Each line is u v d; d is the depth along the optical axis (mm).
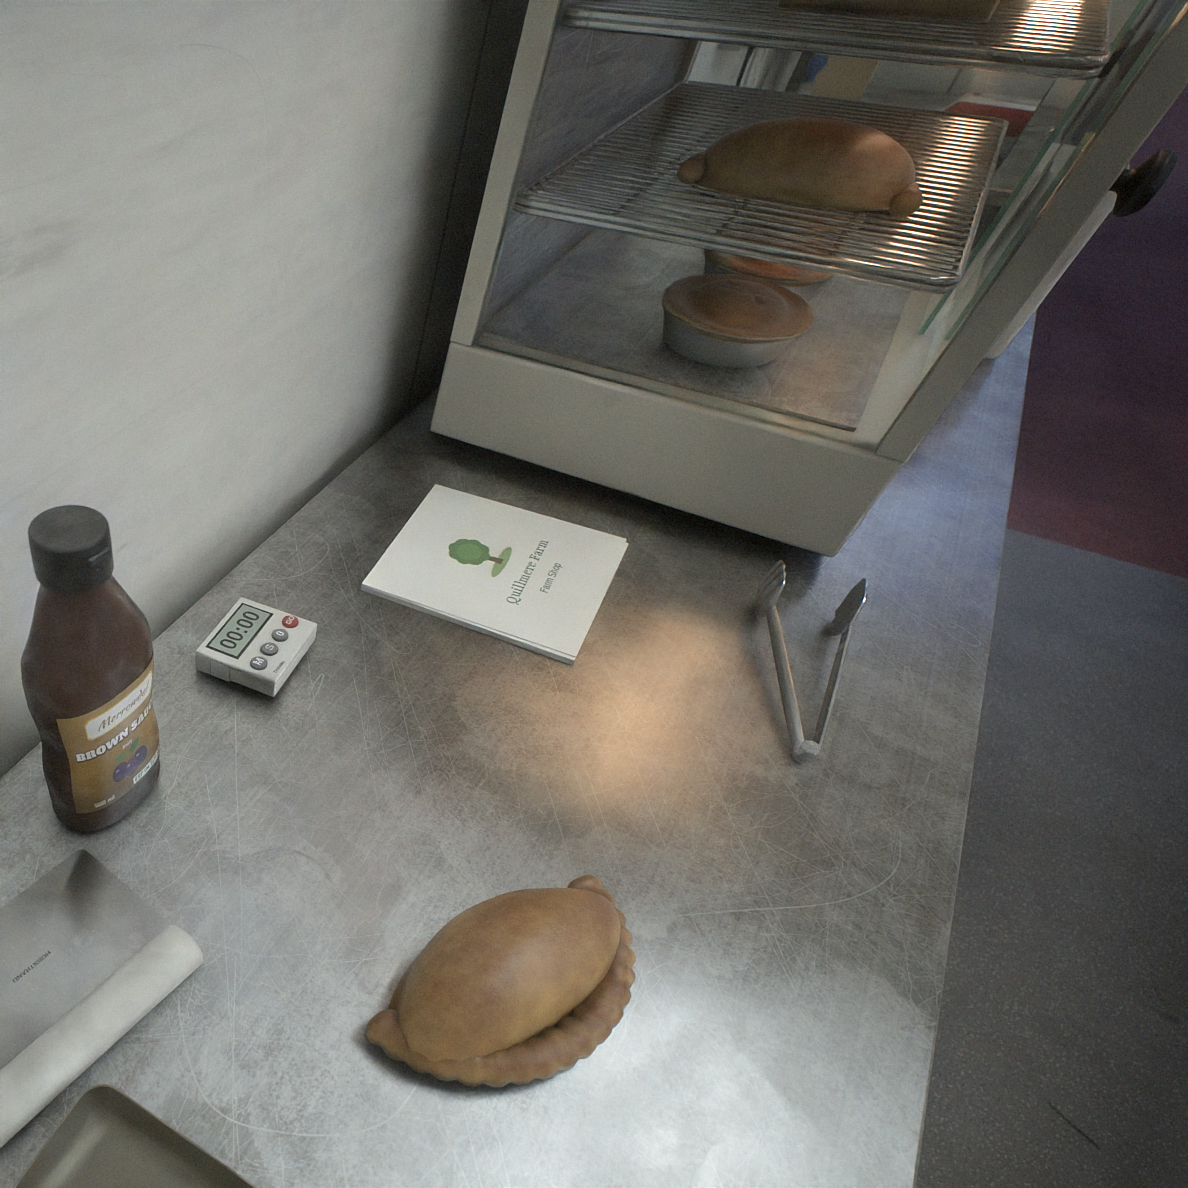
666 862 501
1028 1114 1272
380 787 539
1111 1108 1277
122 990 425
